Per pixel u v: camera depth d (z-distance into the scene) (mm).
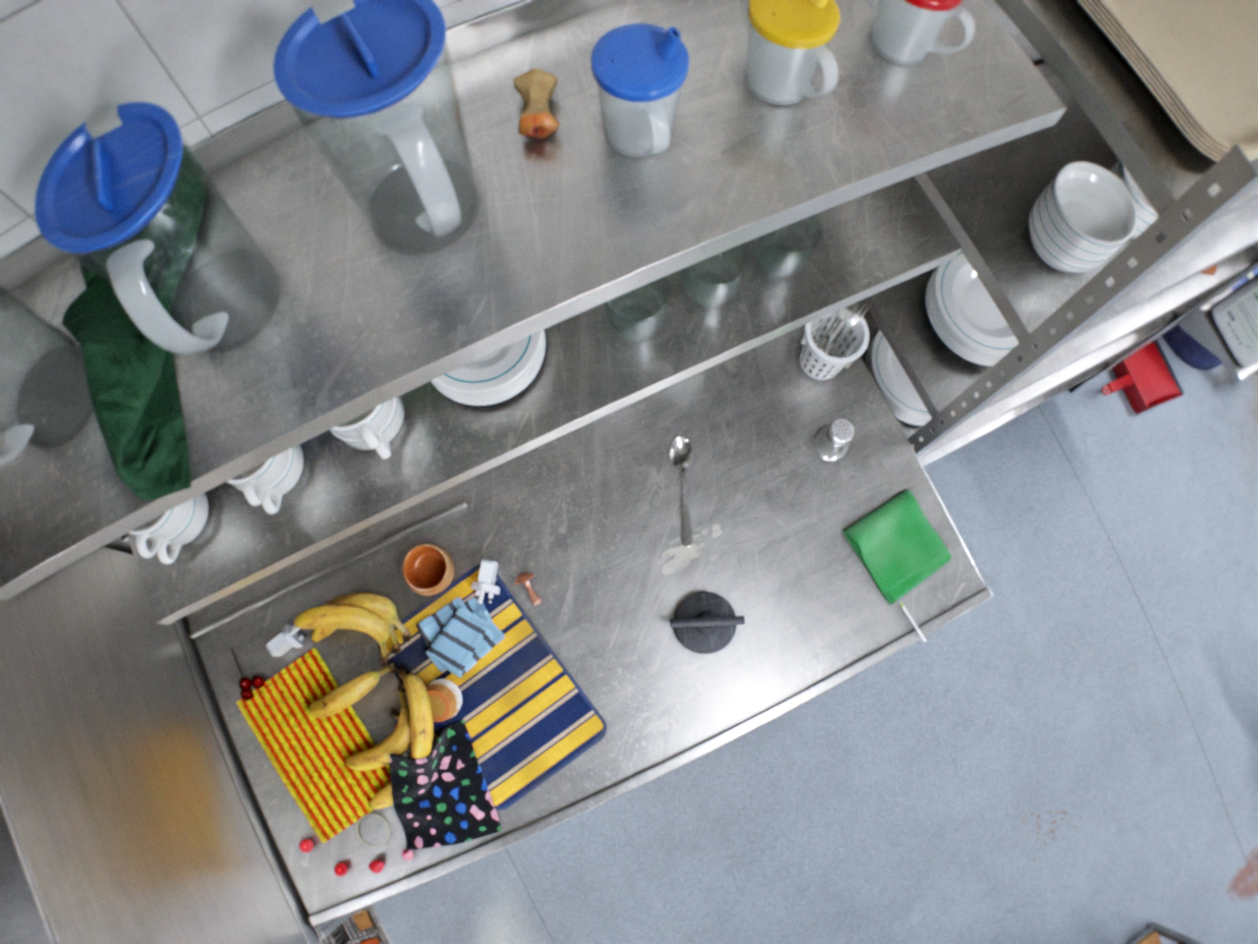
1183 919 1999
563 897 2054
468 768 1296
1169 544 2261
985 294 1379
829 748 2142
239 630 1353
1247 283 1586
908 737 2146
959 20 705
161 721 1129
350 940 2110
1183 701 2152
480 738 1313
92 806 862
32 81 475
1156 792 2093
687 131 669
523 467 1417
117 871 843
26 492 599
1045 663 2187
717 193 655
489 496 1406
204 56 548
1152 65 678
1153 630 2203
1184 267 1066
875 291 985
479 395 878
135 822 935
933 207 989
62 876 741
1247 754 2108
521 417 925
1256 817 2062
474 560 1382
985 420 1762
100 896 786
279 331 628
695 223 648
